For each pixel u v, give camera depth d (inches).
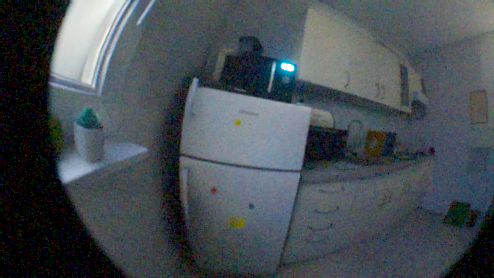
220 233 18.89
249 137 22.70
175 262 12.66
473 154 24.16
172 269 9.40
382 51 52.50
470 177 21.74
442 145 48.59
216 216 19.35
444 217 25.09
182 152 19.19
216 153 20.91
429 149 52.09
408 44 68.89
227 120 21.93
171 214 21.79
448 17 30.71
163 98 21.43
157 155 19.95
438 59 56.42
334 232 28.05
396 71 54.63
